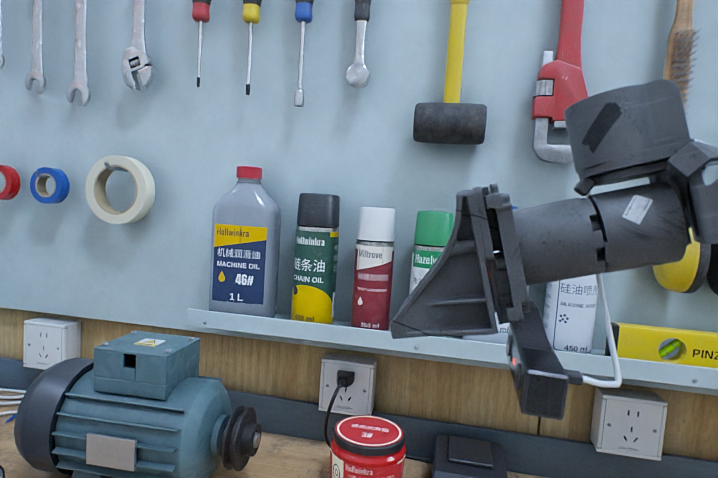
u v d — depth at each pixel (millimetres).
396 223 771
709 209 291
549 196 725
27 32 876
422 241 696
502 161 734
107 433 606
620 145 323
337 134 780
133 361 673
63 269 894
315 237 717
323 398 792
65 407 623
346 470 644
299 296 730
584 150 340
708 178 683
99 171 810
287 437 827
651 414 698
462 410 793
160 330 889
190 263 845
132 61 800
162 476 604
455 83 695
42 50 842
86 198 818
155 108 838
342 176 783
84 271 886
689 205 341
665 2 679
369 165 773
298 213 735
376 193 774
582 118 338
